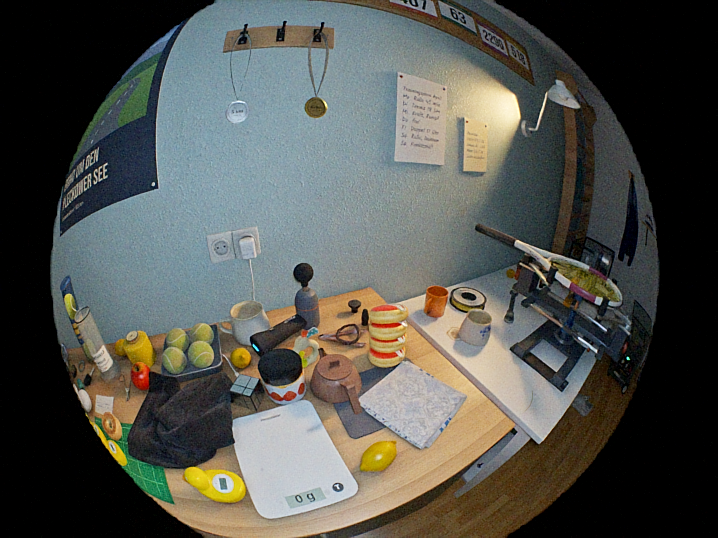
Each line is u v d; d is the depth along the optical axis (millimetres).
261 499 261
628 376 852
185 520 140
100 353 375
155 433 315
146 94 346
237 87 476
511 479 799
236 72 453
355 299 762
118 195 430
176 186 516
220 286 676
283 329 610
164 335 615
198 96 440
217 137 515
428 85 673
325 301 810
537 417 471
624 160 934
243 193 606
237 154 557
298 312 656
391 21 519
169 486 222
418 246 936
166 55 303
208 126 491
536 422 458
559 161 1214
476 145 857
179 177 510
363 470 324
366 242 831
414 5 486
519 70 779
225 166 556
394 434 408
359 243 821
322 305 790
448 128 780
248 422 399
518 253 1312
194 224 577
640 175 685
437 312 880
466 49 653
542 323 820
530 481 728
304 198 685
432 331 826
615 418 674
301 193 675
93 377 371
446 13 530
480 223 1046
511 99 843
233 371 533
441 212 919
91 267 442
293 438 380
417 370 530
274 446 361
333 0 408
